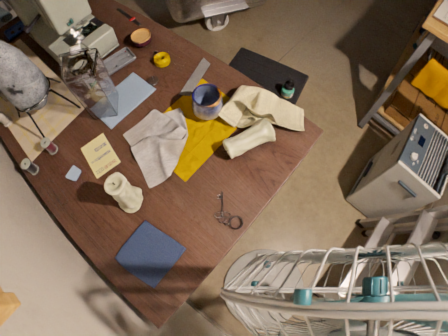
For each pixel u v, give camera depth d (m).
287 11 1.919
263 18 1.877
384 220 1.093
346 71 1.706
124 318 0.475
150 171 0.633
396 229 1.062
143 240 0.574
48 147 0.617
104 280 0.578
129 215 0.596
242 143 0.614
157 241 0.573
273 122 0.650
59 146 0.656
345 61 1.740
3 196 0.448
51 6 0.522
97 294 0.475
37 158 0.644
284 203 1.378
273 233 1.323
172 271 0.554
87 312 0.377
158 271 0.550
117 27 0.817
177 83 0.726
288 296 0.710
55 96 0.715
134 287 0.539
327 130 1.534
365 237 1.311
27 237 0.412
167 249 0.567
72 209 0.597
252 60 1.122
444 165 0.936
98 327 0.362
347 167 1.452
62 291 0.368
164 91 0.716
